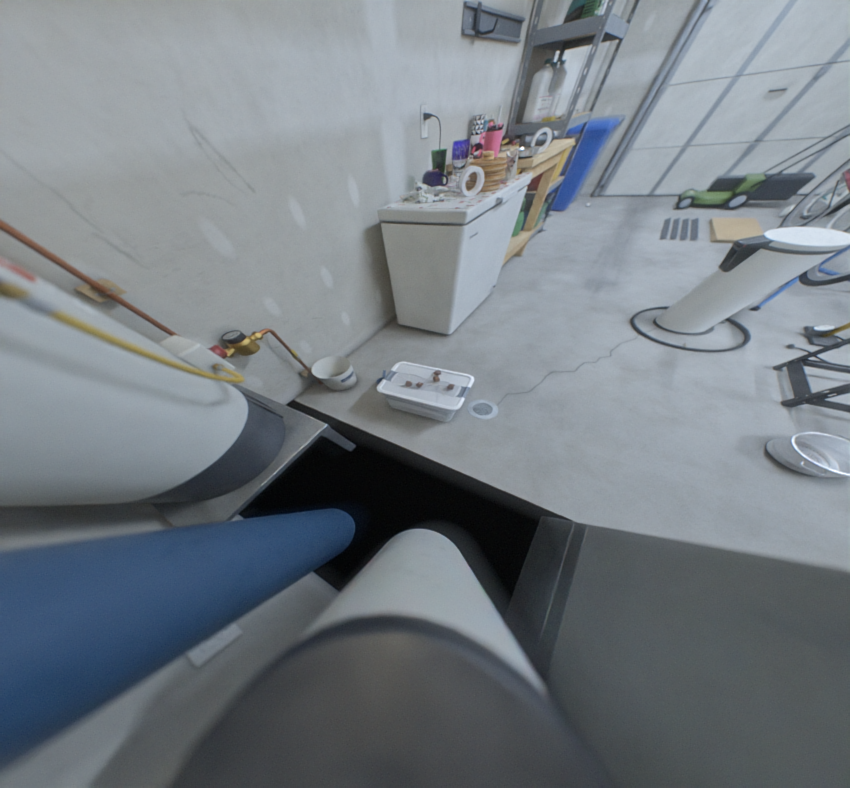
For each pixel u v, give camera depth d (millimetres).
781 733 226
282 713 174
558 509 919
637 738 313
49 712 174
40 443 316
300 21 649
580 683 419
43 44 418
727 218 2470
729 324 1491
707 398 1169
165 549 291
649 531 847
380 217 1099
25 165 459
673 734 287
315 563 596
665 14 2264
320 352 1412
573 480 982
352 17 732
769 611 276
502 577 803
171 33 508
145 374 413
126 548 264
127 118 519
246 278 878
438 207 976
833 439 919
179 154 602
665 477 956
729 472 946
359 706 171
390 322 1869
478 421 1208
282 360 1214
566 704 419
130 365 394
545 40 1388
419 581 339
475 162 993
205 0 520
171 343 562
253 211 788
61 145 477
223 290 839
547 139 1324
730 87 2405
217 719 180
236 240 793
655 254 2177
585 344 1498
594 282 1964
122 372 379
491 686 176
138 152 553
